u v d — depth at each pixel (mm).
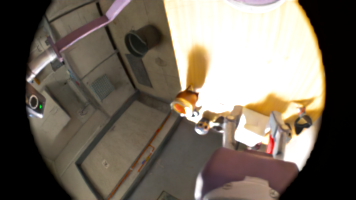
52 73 1342
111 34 1743
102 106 1874
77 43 1265
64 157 1476
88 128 1971
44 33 1033
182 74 471
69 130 1766
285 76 242
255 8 163
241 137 388
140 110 2273
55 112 1302
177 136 1754
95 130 1916
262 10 157
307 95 218
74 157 1474
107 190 1183
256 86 323
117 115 2175
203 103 523
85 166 1472
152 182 1279
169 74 1675
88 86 1573
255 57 270
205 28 297
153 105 2309
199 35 321
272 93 300
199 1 250
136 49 1333
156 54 1535
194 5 265
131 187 1149
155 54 1544
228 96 417
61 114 1405
